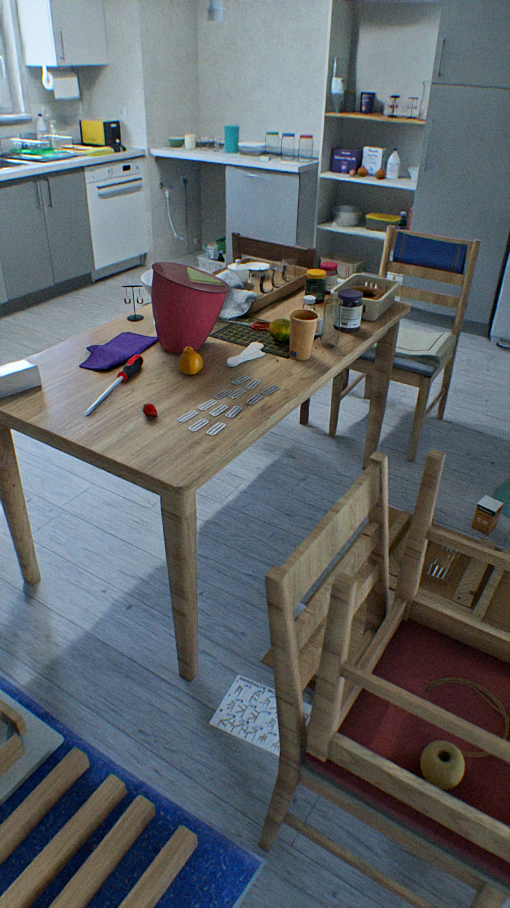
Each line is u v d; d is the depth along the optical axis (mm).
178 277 1803
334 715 1029
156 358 1885
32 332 3924
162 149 4587
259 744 1641
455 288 3855
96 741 1639
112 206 4545
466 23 3173
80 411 1610
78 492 2547
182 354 1769
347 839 1441
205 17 4532
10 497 1886
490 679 1238
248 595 2090
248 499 2529
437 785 1030
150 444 1485
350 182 4492
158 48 4354
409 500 2541
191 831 1401
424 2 3710
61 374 1786
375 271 4703
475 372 3553
